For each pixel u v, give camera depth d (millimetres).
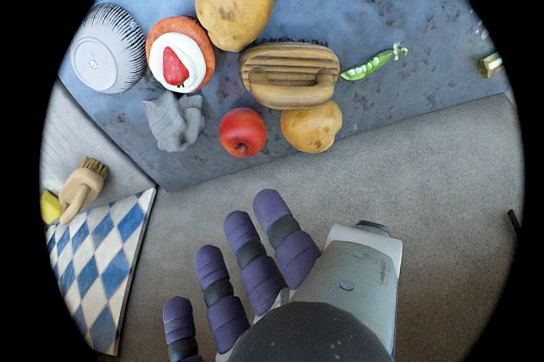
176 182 428
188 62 200
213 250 100
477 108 327
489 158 276
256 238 98
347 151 366
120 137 336
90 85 225
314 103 211
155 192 466
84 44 191
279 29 248
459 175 281
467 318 194
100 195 470
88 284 371
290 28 248
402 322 217
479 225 238
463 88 316
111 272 368
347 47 268
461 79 304
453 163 293
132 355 284
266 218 86
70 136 343
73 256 433
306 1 228
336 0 228
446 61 283
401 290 234
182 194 442
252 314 273
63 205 409
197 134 318
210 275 92
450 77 302
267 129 353
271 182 383
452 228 249
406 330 212
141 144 352
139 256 388
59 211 454
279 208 86
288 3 228
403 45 267
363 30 253
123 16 206
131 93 285
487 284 202
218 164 401
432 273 232
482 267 214
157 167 394
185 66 205
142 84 278
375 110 341
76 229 486
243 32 188
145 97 292
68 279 398
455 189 273
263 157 397
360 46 267
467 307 200
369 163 340
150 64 202
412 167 312
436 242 248
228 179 422
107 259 390
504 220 228
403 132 351
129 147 353
